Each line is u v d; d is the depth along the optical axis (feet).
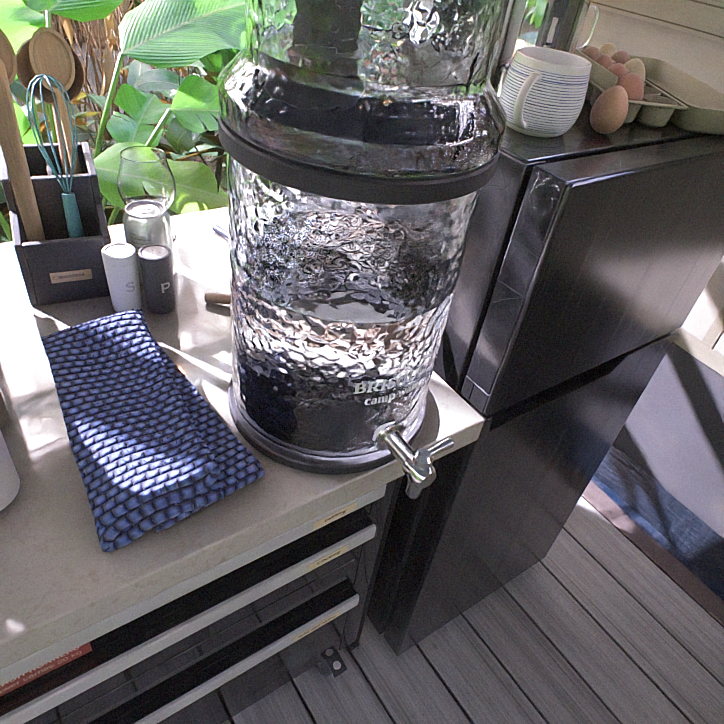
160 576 1.808
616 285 2.648
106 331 2.324
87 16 5.142
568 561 5.300
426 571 3.577
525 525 4.167
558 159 2.199
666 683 4.562
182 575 1.875
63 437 2.127
